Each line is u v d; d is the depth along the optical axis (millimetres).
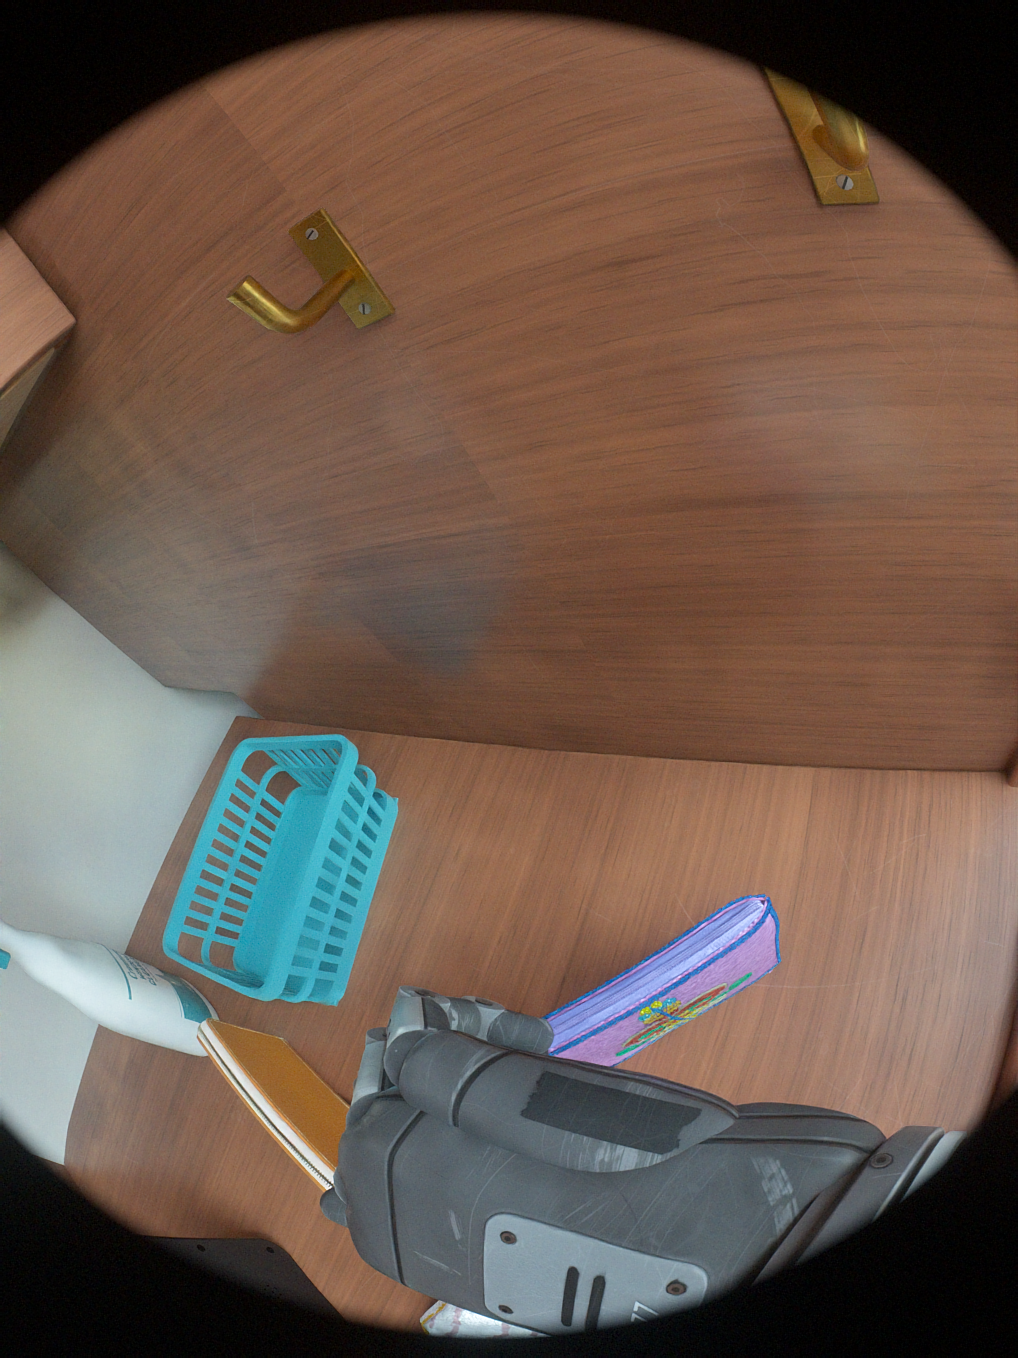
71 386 255
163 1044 353
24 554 510
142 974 377
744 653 272
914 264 100
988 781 260
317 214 146
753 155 95
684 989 203
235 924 469
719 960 198
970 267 89
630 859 355
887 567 195
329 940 376
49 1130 363
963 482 148
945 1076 179
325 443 248
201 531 346
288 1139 235
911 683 239
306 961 409
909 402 137
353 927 403
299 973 343
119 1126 368
